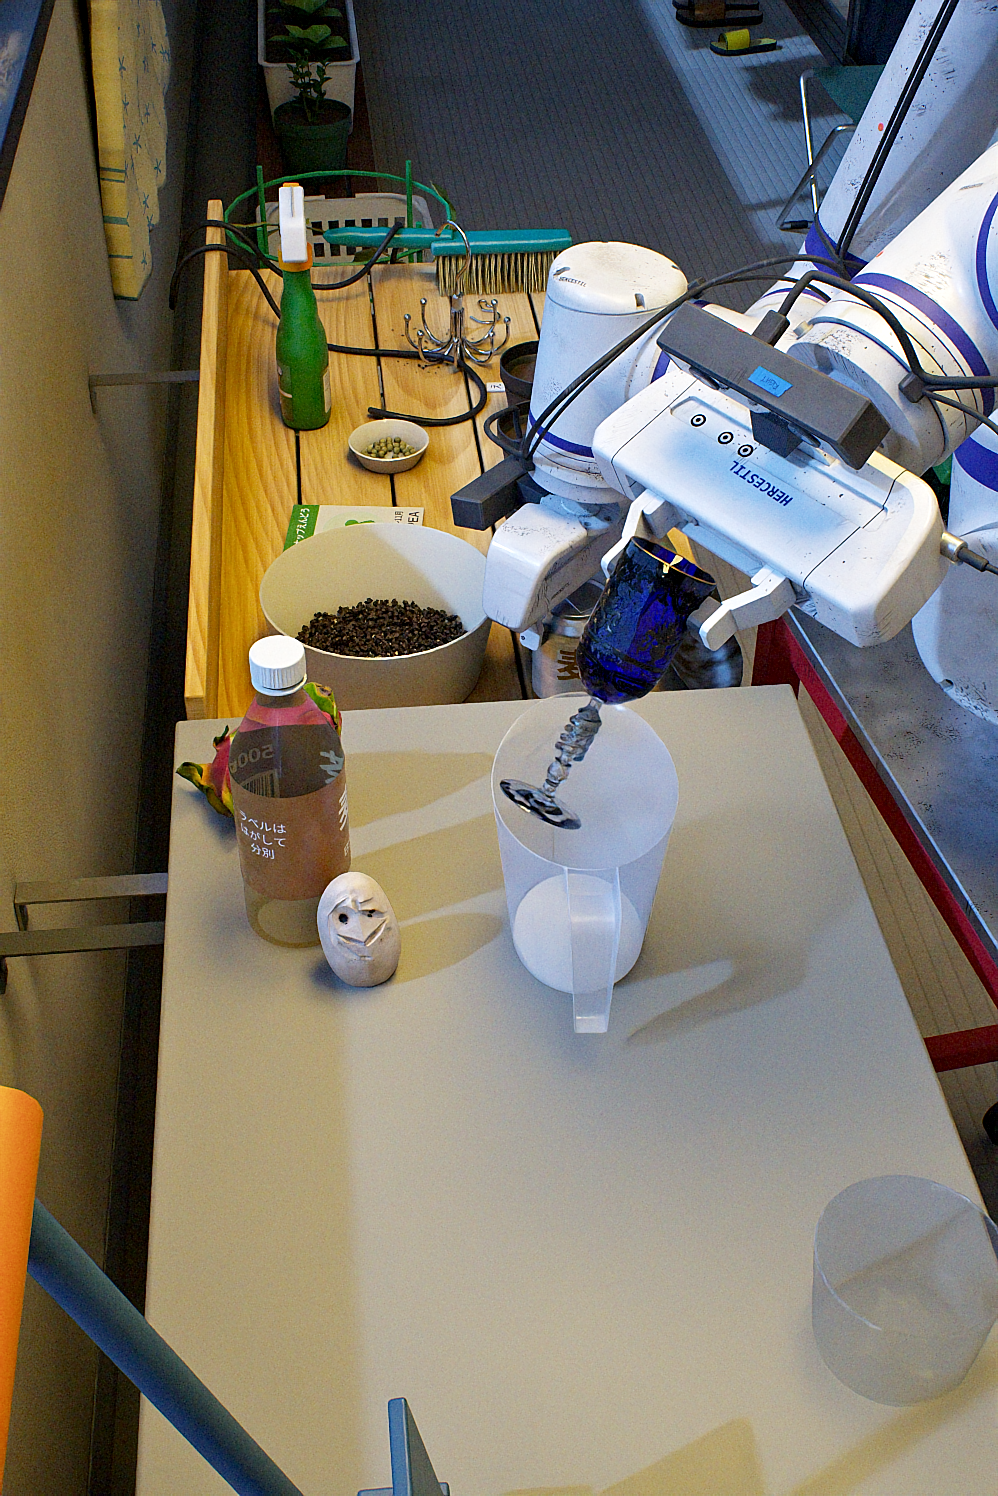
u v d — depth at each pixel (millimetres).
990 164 922
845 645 1497
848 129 3755
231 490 1818
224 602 1668
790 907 1190
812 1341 944
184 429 3508
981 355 891
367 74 5014
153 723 2722
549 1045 1098
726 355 870
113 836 2212
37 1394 1513
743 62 5104
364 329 2089
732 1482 884
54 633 1855
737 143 4642
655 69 5057
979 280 875
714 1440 901
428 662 1473
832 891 1202
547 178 4462
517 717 1342
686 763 1303
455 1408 913
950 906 1302
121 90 2610
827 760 2752
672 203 4349
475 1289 967
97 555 2227
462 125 4729
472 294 2160
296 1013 1117
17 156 1809
